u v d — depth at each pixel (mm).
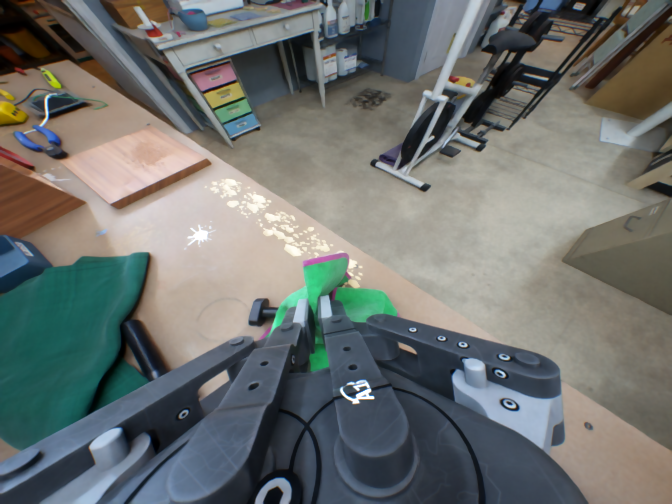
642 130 1714
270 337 86
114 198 343
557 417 52
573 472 193
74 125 472
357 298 251
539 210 1413
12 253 308
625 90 1842
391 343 87
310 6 1345
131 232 328
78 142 441
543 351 999
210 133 1871
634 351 995
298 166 1649
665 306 1054
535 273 1192
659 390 920
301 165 1654
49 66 622
